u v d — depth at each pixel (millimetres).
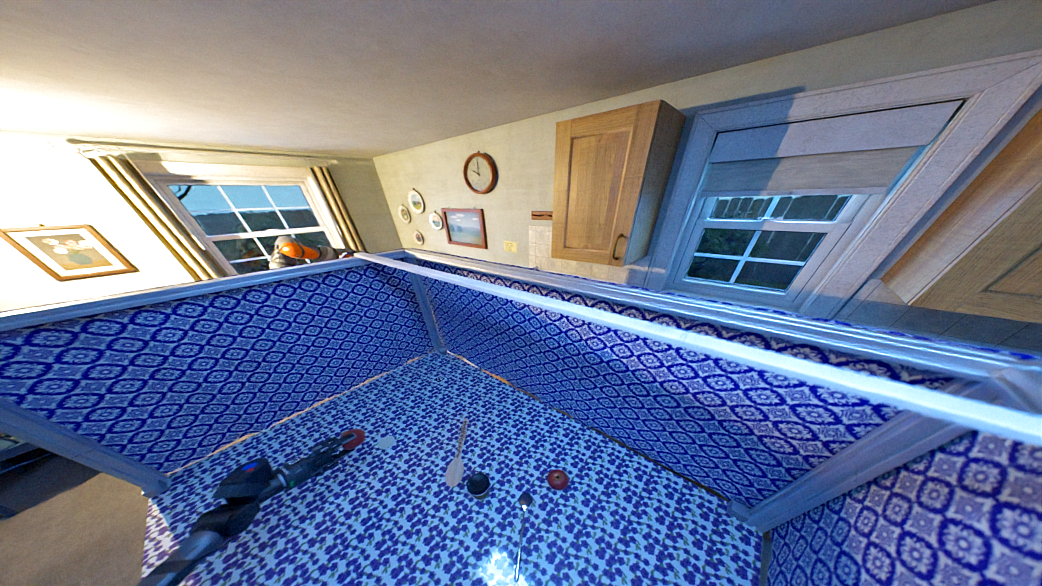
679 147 1062
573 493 795
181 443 885
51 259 1520
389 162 2344
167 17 562
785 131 876
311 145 1865
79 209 1526
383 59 757
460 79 901
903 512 399
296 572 644
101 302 636
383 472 874
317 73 827
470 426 1040
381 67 802
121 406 756
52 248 1509
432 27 623
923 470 404
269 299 905
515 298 541
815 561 505
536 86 978
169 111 1115
